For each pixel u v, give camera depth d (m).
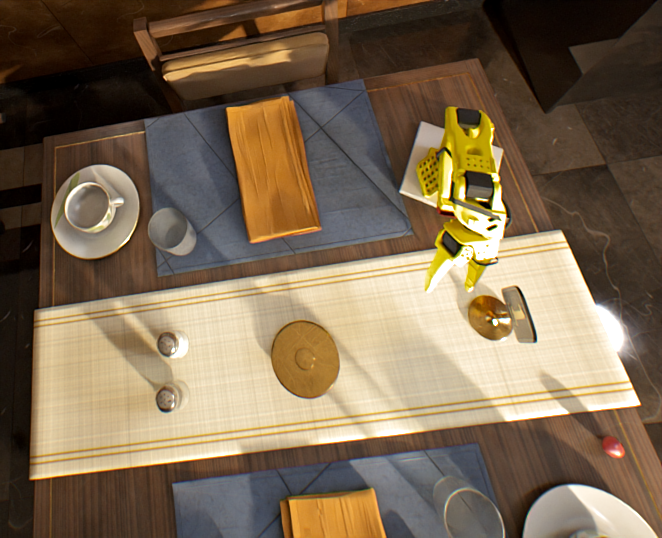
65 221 1.068
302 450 0.836
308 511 0.785
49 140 1.176
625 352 1.401
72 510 0.850
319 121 1.088
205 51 1.173
